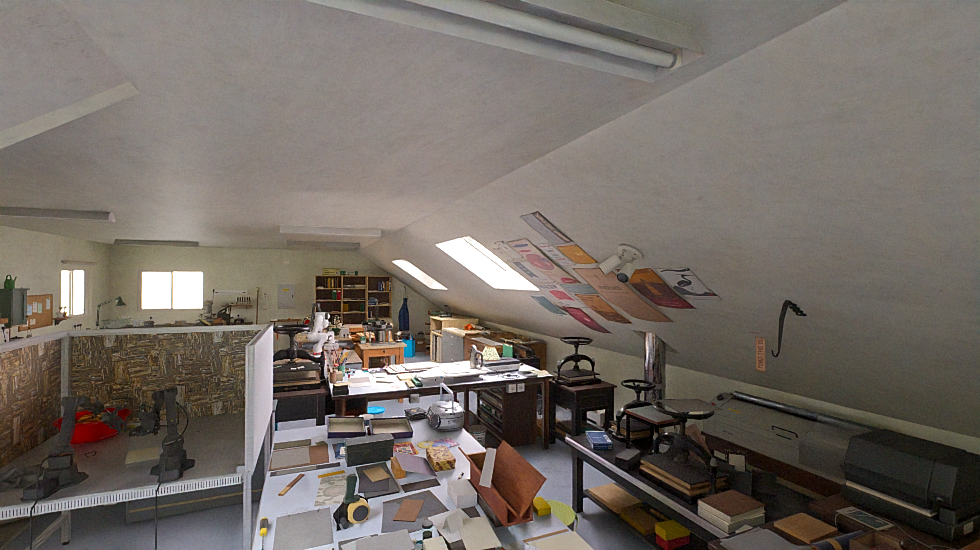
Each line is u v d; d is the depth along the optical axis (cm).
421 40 120.7
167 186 317.0
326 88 151.6
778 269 207.8
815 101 127.6
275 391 412.5
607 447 330.3
